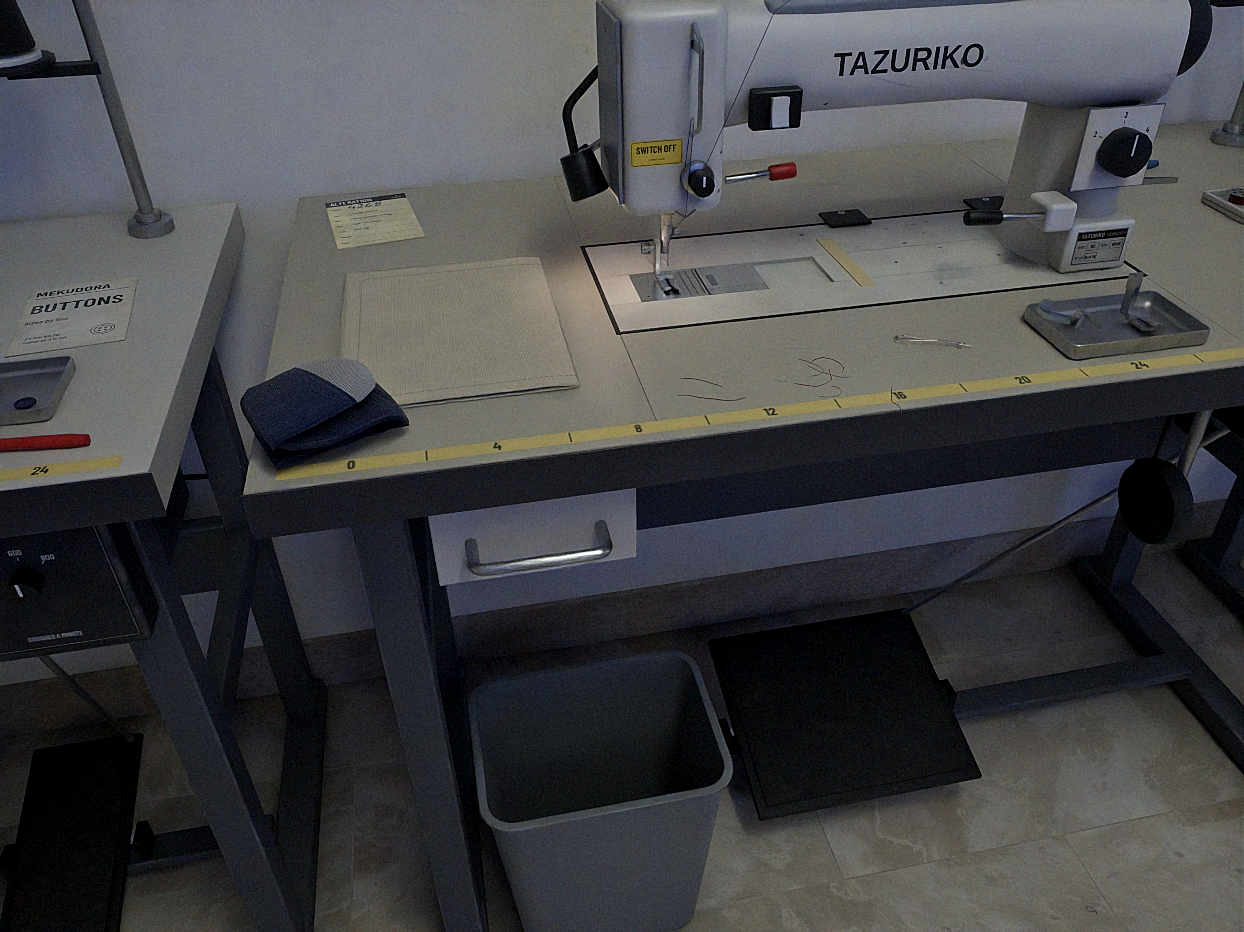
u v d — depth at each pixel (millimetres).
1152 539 947
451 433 689
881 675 1354
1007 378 739
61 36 955
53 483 648
